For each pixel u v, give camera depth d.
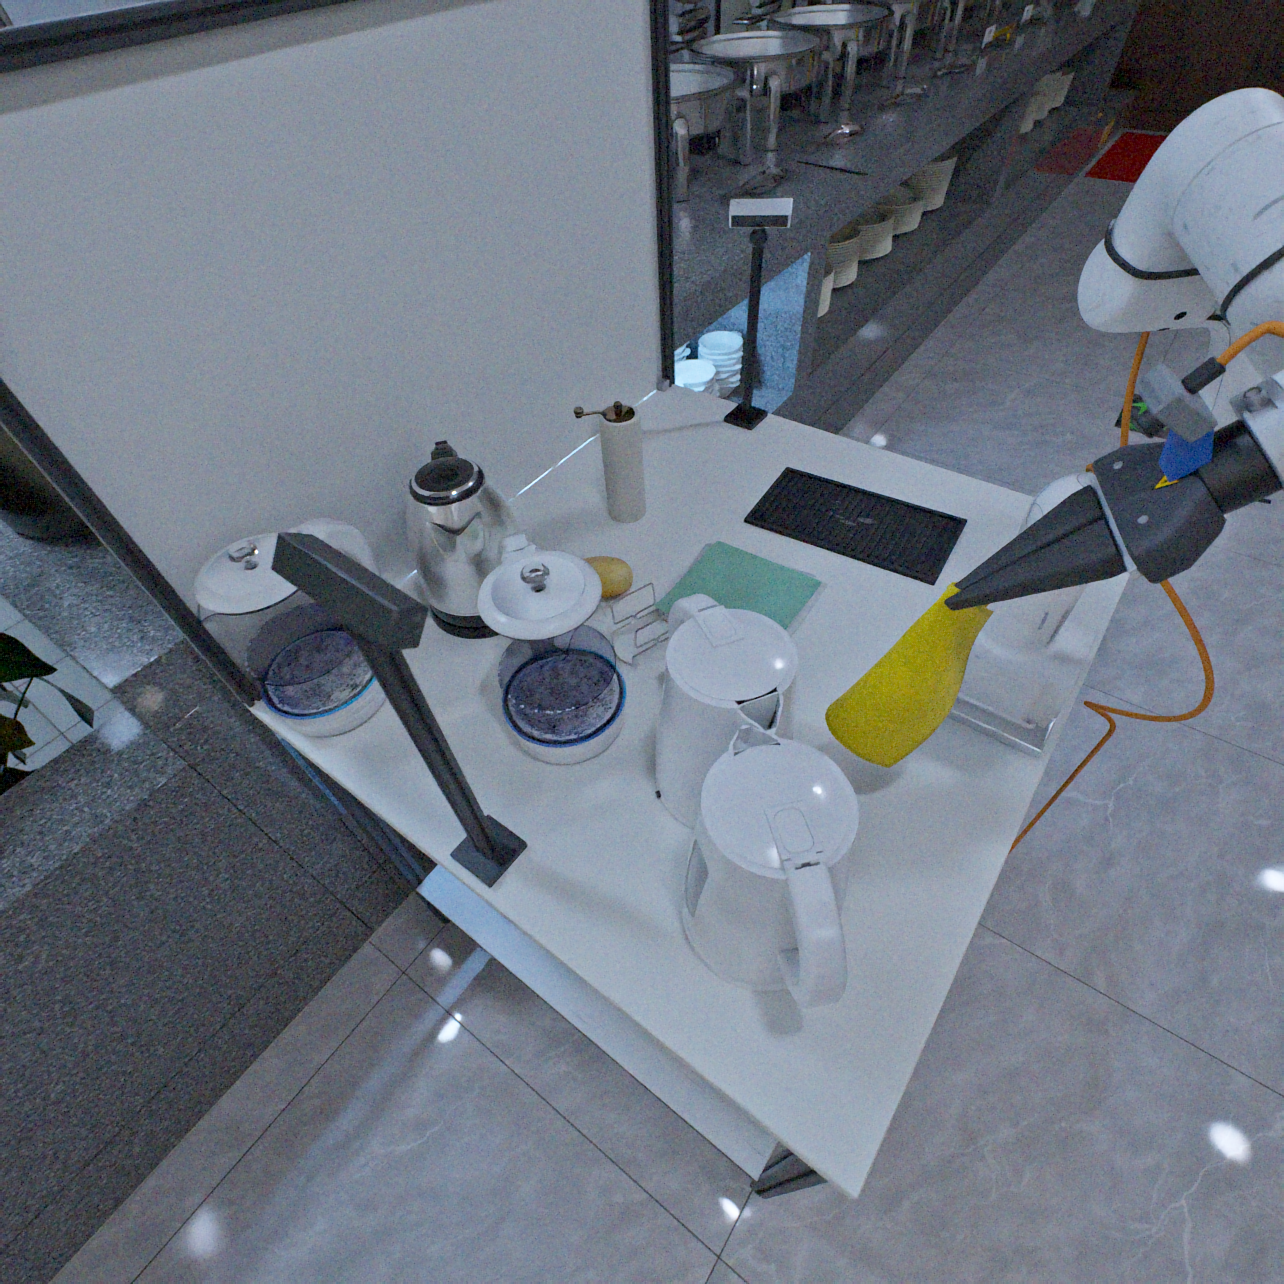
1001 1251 1.145
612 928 0.688
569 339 1.099
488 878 0.716
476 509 0.831
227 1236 1.215
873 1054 0.605
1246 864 1.534
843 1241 1.164
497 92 0.817
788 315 2.002
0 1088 0.950
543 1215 1.209
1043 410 2.732
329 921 1.392
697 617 0.631
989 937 1.465
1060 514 0.492
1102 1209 1.172
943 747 0.800
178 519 0.739
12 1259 1.098
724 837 0.500
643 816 0.765
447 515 0.820
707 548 1.043
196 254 0.647
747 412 1.250
